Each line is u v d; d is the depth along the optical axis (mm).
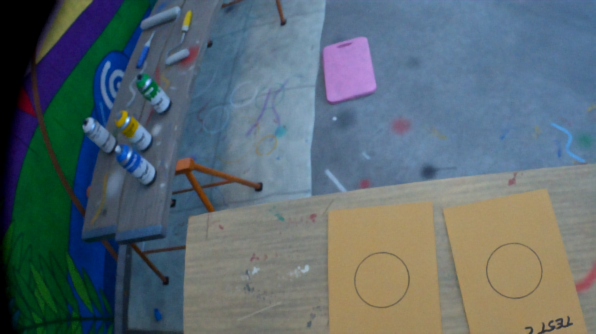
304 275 758
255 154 1869
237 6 2280
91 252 1393
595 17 2181
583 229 788
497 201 803
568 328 722
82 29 1192
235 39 2160
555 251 770
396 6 2198
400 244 774
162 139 1138
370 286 748
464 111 1936
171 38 1317
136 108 1195
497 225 787
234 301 737
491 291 745
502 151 1864
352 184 1811
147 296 1620
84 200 1364
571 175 826
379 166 1840
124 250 1681
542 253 769
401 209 797
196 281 749
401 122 1915
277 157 1861
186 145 1901
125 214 1047
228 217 797
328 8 2212
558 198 810
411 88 1984
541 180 822
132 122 1000
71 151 1250
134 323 1569
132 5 1601
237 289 746
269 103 1972
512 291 745
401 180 1816
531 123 1915
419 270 758
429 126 1908
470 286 749
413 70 2023
